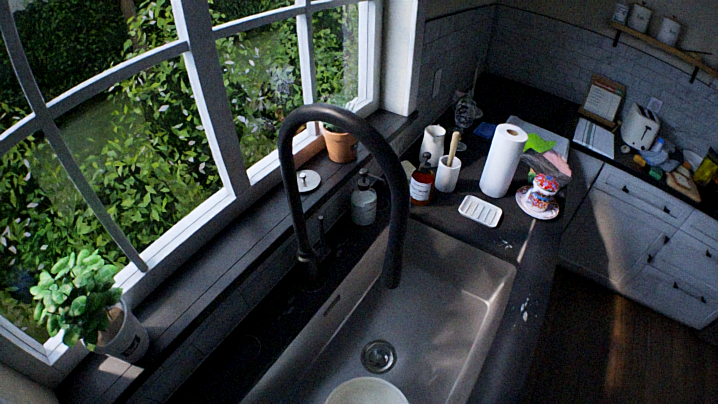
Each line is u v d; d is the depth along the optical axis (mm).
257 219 669
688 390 1088
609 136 1343
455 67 1306
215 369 563
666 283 1323
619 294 1662
